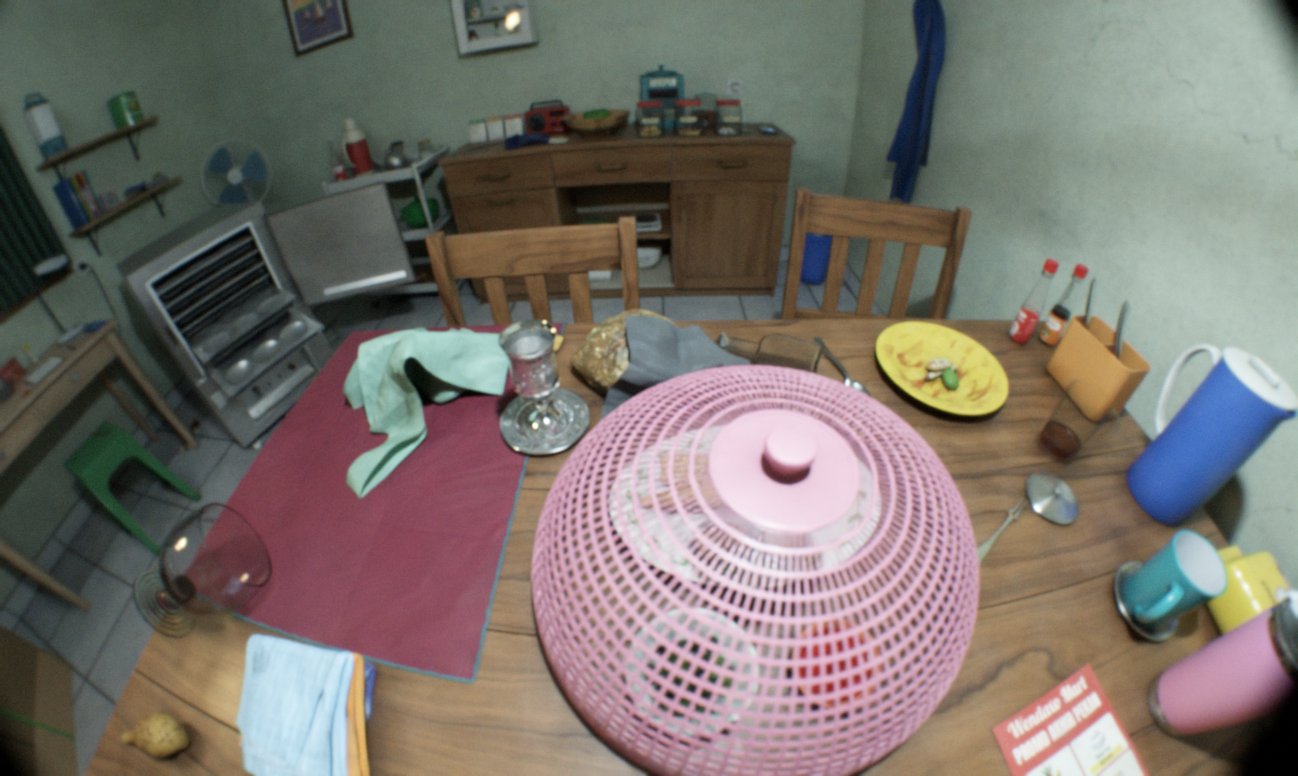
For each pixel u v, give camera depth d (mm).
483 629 387
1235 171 337
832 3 1619
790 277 994
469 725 312
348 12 1685
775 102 1965
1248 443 237
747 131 1825
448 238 840
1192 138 407
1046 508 407
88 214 1148
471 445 585
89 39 1001
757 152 1745
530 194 1927
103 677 714
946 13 1066
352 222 1517
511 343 536
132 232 1495
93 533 1143
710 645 245
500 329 801
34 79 804
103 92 1165
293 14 1651
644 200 2318
